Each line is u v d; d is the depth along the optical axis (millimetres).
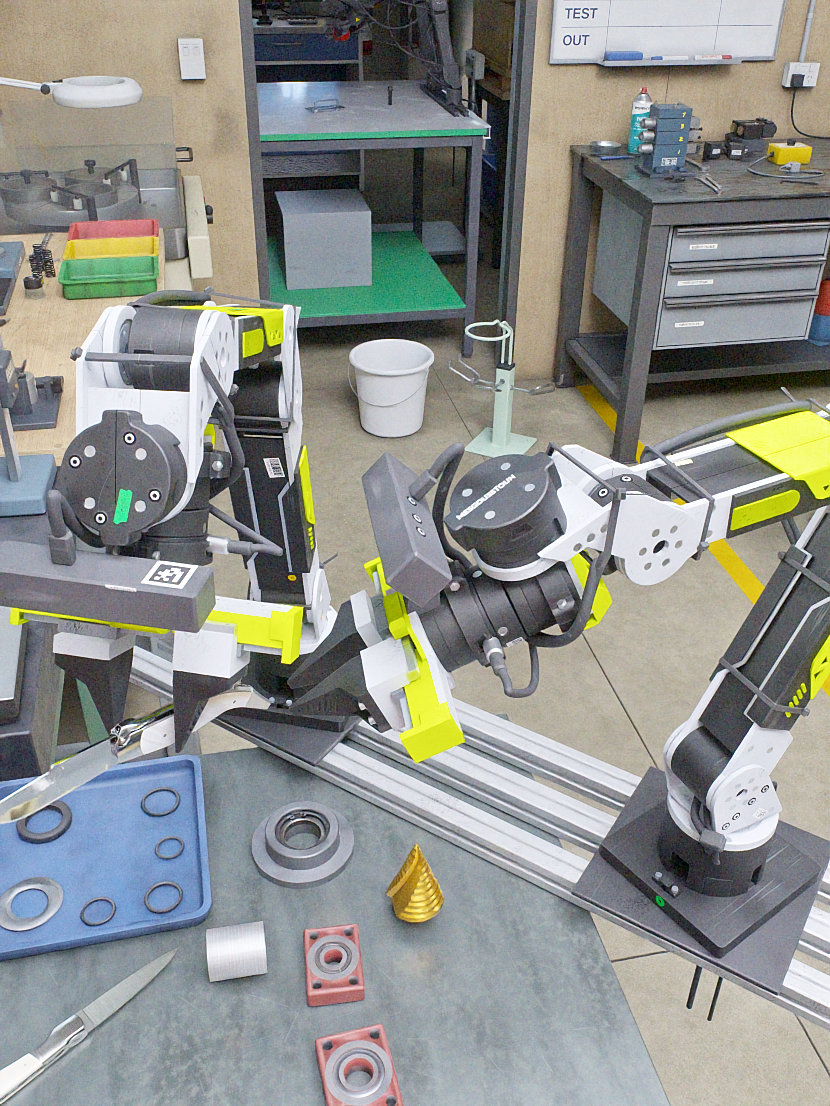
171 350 610
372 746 1122
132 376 618
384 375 3563
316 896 965
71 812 1042
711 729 857
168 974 894
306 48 6121
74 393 1882
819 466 685
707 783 844
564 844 2172
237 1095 807
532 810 1029
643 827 973
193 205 3101
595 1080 821
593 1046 845
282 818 1013
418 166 4906
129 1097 804
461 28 7481
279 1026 855
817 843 980
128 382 645
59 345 2071
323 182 6602
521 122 3630
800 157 3481
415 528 597
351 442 3694
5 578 564
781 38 3662
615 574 3018
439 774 1082
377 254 4772
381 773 1059
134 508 565
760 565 3070
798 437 718
